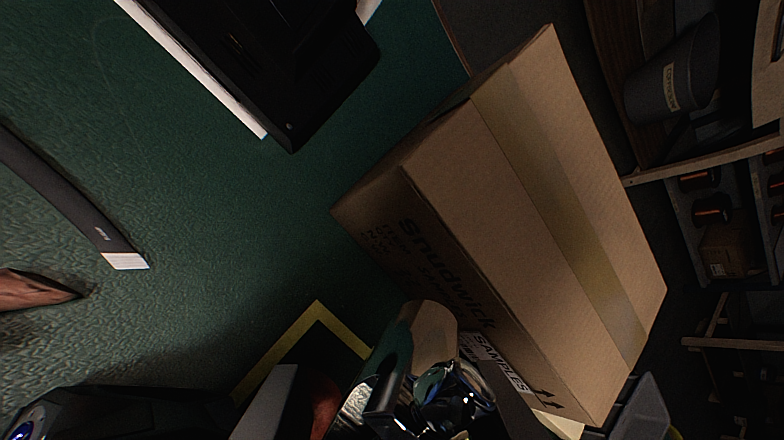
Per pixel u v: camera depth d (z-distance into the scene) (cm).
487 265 28.6
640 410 70.3
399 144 34.4
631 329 42.4
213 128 28.7
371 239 33.8
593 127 35.7
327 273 34.7
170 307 27.7
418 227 28.1
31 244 25.1
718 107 202.7
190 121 28.0
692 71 167.4
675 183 203.1
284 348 32.9
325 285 34.7
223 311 29.7
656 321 230.4
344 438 8.8
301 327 33.6
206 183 28.4
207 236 28.6
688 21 187.8
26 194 25.1
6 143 24.5
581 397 37.8
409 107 38.2
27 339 25.1
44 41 25.8
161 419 18.5
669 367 246.7
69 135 25.7
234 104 29.3
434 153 24.9
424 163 24.5
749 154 148.2
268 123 29.3
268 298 31.7
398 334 11.4
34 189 24.9
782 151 170.8
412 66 38.0
